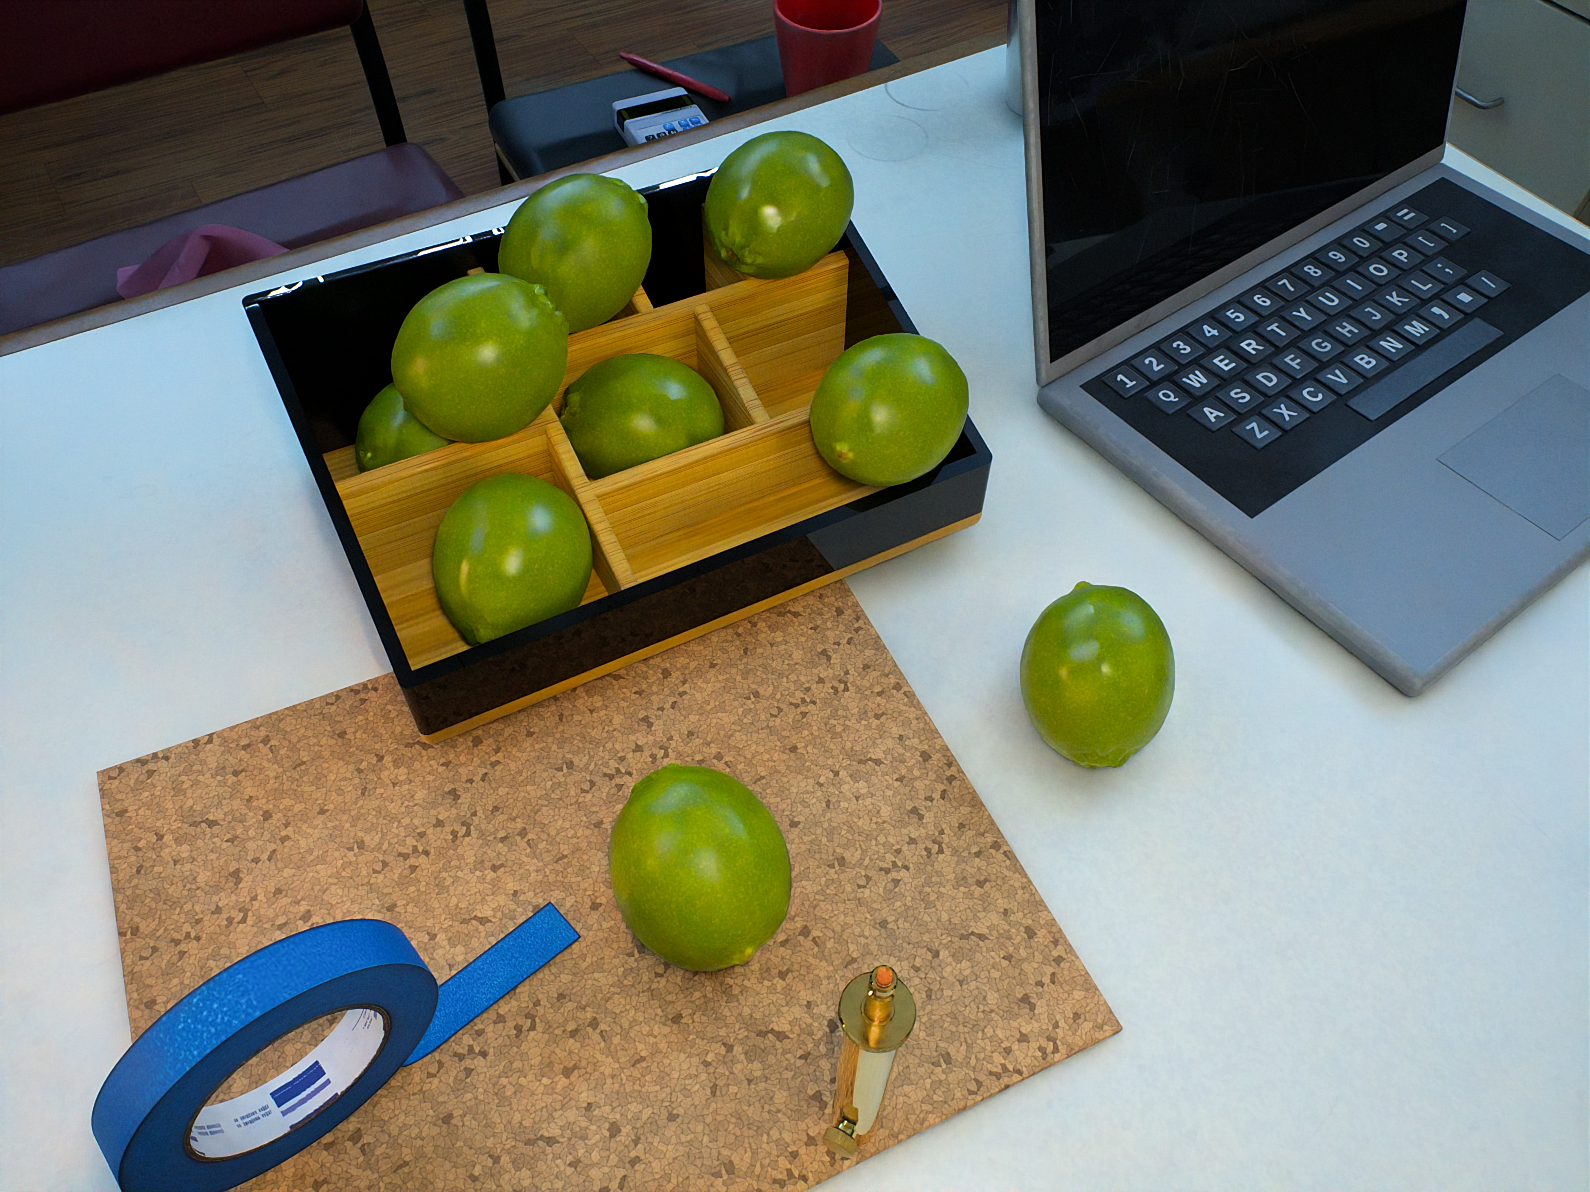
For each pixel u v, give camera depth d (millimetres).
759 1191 391
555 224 494
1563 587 555
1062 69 525
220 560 549
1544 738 506
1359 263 670
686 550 534
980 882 456
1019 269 689
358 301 524
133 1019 421
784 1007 426
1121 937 449
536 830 466
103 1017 425
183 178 1984
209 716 499
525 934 438
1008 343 650
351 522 495
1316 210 677
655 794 413
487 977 429
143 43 1009
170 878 452
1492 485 570
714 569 486
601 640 482
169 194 1958
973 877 458
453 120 2106
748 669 513
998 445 603
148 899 447
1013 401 623
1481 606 527
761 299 560
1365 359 620
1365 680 522
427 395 467
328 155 2034
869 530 518
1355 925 455
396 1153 396
